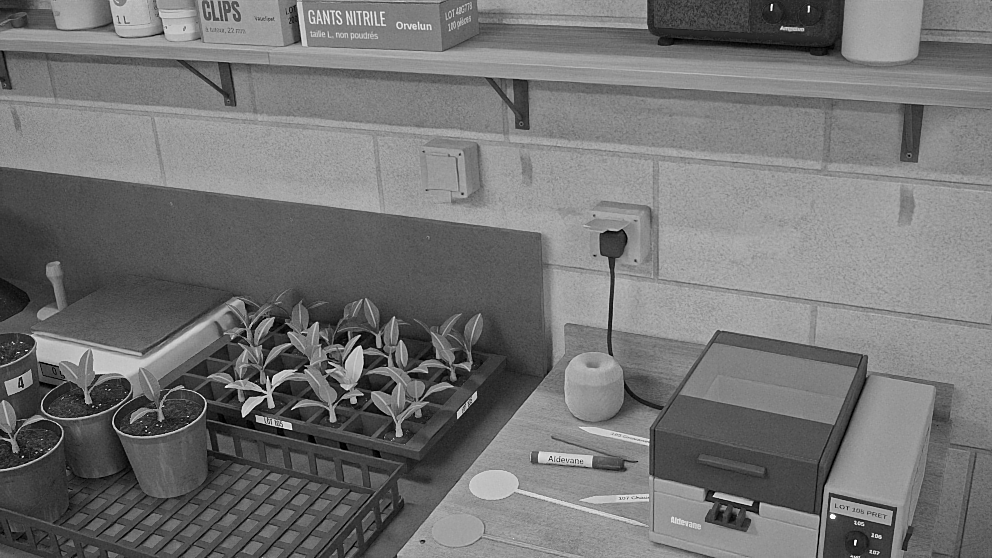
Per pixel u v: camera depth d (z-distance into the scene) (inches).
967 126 56.39
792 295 64.65
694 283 67.21
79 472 65.02
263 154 78.23
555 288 71.88
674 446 50.52
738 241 64.77
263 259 80.60
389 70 59.04
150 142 82.71
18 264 93.79
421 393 65.10
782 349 56.97
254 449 67.37
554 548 53.87
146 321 77.89
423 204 73.81
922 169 58.32
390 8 59.19
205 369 73.88
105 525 60.60
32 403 72.42
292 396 68.50
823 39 52.68
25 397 71.64
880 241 60.95
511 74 55.90
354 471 64.56
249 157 78.93
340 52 60.42
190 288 82.89
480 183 71.12
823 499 47.94
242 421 68.27
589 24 63.34
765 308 65.77
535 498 57.81
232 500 62.21
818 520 48.45
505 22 65.64
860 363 55.20
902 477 47.79
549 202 69.41
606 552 53.36
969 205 57.98
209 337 79.38
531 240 69.58
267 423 66.59
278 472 64.64
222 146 79.65
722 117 62.09
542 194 69.40
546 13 64.24
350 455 61.52
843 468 48.69
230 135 78.88
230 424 69.01
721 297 66.78
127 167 84.90
